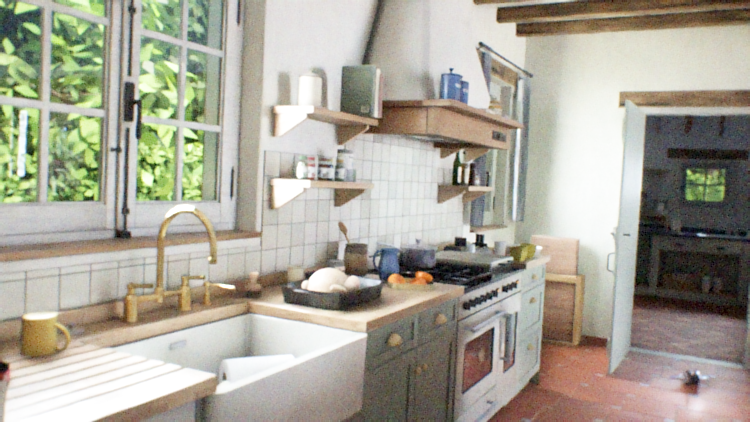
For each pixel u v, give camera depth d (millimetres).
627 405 4189
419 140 4008
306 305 2339
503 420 3813
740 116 8514
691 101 5354
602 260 5711
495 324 3523
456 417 3059
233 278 2532
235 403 1556
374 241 3561
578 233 5803
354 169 3068
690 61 5362
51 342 1608
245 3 2658
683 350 5729
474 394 3278
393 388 2448
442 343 2849
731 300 8199
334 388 1971
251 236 2574
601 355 5415
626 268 5153
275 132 2689
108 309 1988
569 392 4396
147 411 1326
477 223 4745
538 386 4493
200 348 2146
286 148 2803
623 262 5003
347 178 2976
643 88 5533
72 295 1897
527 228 6015
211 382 1492
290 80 2797
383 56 3292
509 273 3711
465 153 4423
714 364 5308
